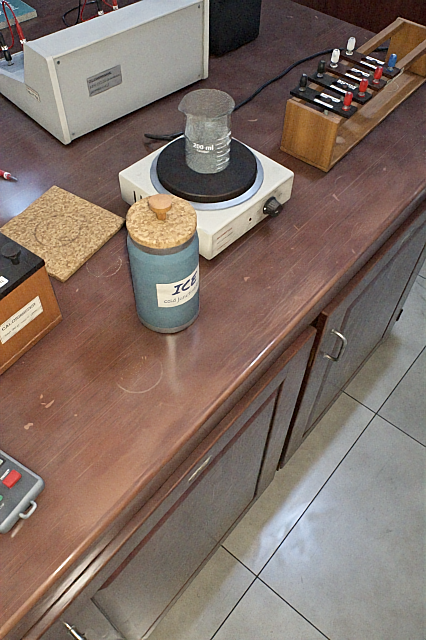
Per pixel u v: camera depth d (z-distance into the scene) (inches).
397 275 49.33
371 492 60.31
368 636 52.01
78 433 25.81
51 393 27.03
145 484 24.69
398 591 54.42
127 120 40.81
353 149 39.50
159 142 39.33
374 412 66.18
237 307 30.58
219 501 40.69
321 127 35.70
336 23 50.85
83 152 38.39
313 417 55.62
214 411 26.97
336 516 58.64
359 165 38.43
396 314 64.10
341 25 50.64
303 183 37.09
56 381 27.44
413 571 55.57
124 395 27.08
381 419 65.65
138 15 37.25
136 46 37.71
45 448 25.32
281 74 44.81
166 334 29.34
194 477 31.33
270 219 34.89
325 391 52.62
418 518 58.77
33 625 25.33
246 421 34.10
